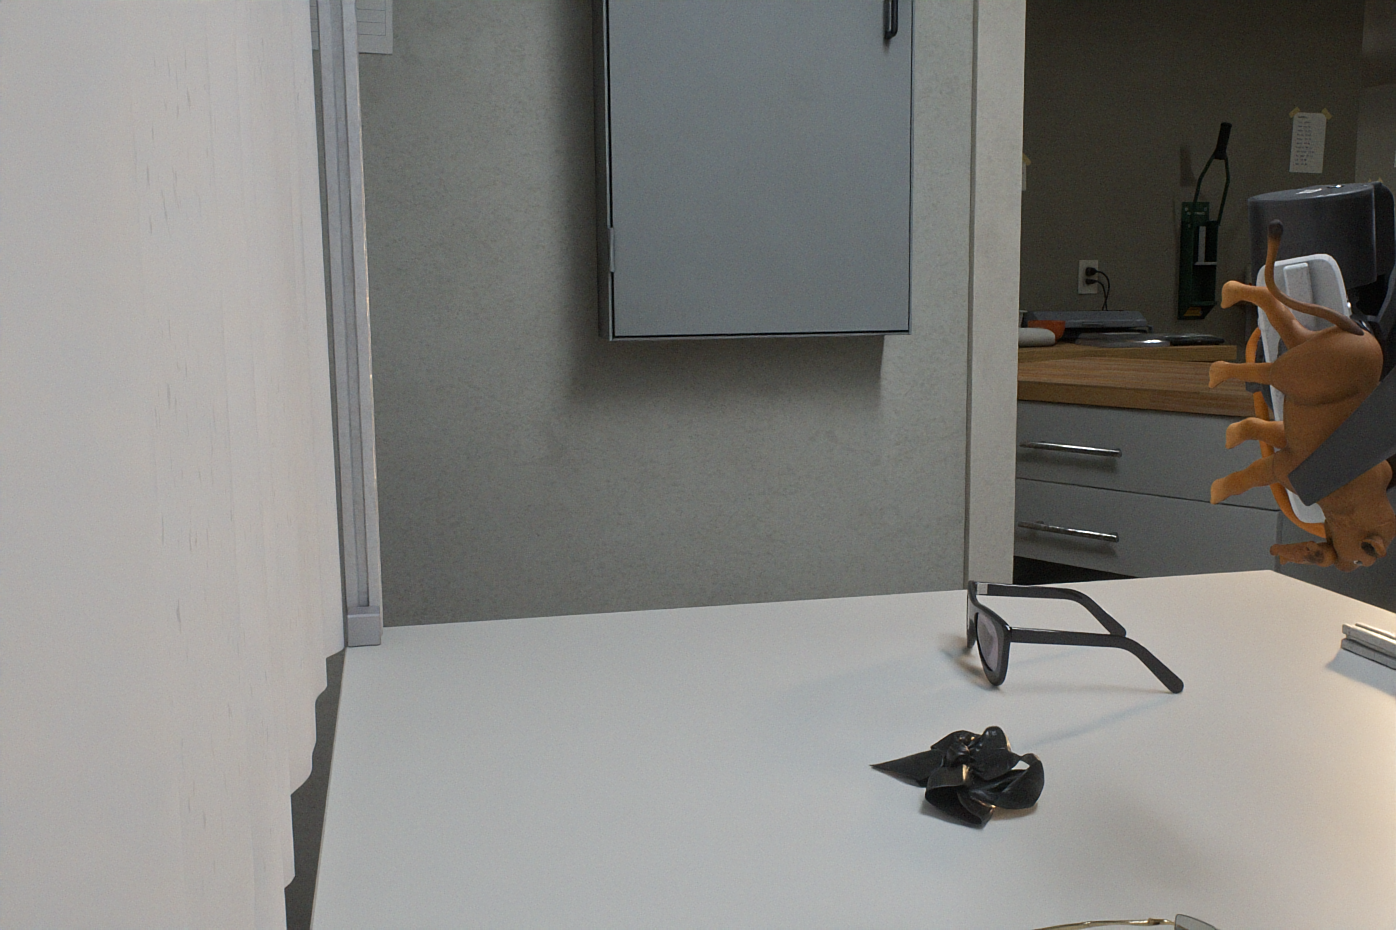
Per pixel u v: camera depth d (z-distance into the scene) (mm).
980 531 1806
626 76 1550
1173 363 3033
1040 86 4515
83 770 266
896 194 1632
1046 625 1174
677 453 1728
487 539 1694
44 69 256
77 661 264
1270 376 501
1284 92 4693
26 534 245
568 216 1661
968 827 757
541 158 1645
